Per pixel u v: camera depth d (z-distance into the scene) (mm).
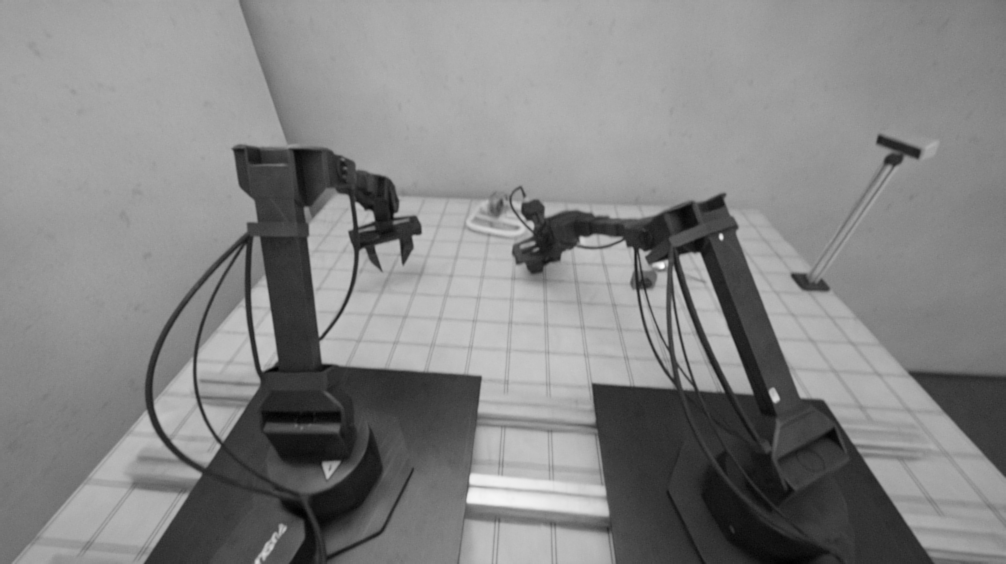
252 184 389
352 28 1049
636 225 533
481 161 1259
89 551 522
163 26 782
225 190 973
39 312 678
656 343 803
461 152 1245
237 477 549
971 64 1009
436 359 771
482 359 771
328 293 927
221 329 836
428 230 1147
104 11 691
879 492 533
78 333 736
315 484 462
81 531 540
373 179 640
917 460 614
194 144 880
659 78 1074
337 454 483
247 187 410
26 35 607
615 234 598
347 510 503
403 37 1054
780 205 1286
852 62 1022
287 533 447
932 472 600
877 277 1439
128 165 766
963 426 1547
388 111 1180
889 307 1524
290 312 424
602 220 653
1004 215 1258
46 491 734
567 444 634
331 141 1251
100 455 810
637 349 790
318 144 1261
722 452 517
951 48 990
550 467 605
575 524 544
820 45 1003
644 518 507
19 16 597
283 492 461
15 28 595
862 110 1092
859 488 537
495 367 756
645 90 1095
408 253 879
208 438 644
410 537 491
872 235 1333
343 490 474
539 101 1132
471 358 773
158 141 809
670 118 1138
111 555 518
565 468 604
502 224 1170
